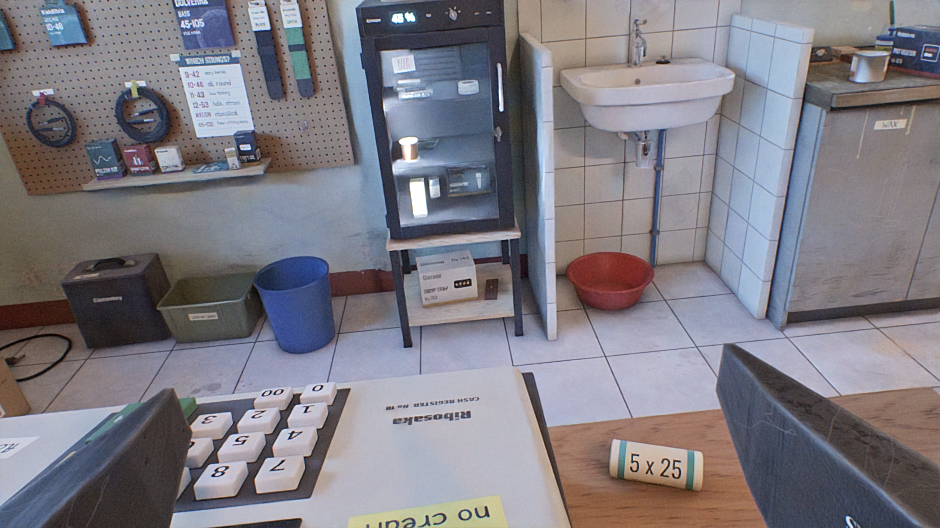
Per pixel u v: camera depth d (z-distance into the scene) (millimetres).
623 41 2120
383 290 2516
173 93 2082
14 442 293
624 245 2489
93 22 1965
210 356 2196
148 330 2271
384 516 209
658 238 2486
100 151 2068
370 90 1745
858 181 1810
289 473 230
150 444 90
